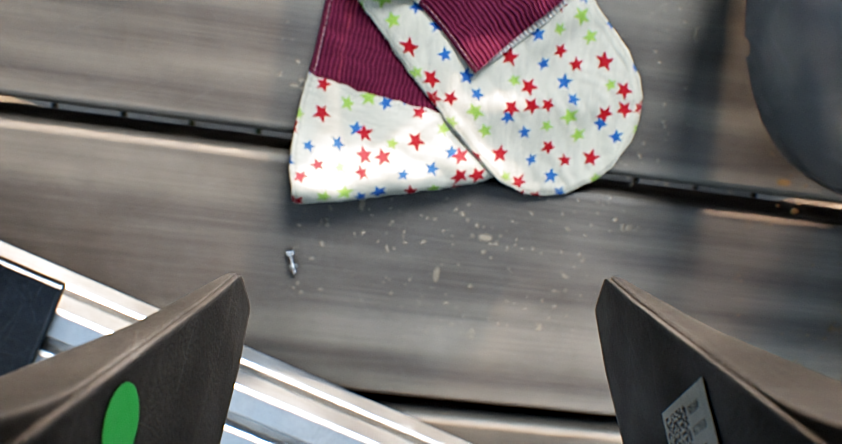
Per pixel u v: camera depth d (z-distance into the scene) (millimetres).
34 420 74
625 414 131
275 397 374
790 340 424
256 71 362
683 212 397
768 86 329
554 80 366
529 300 407
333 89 362
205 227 384
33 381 84
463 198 387
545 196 390
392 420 410
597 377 424
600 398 429
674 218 397
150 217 381
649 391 118
